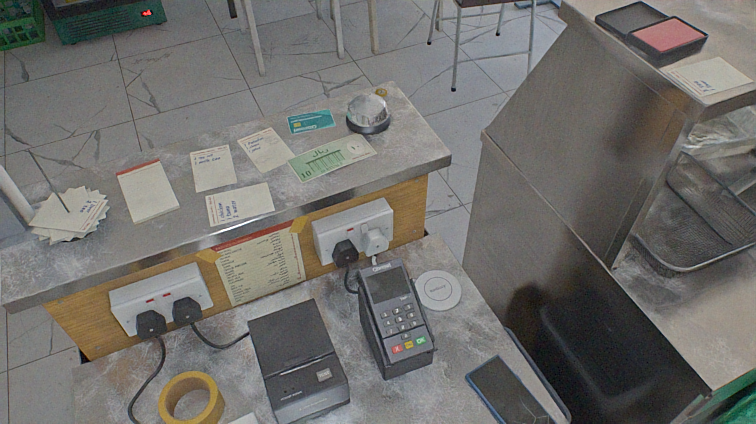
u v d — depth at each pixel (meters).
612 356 1.205
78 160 2.572
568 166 1.132
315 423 0.919
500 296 1.638
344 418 0.924
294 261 1.046
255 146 1.013
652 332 1.050
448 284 1.087
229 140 1.026
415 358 0.939
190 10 3.478
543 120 1.160
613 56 0.915
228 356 0.999
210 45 3.209
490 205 1.508
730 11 0.957
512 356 0.996
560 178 1.171
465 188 2.436
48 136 2.688
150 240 0.870
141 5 3.202
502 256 1.541
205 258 0.935
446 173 2.498
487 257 1.634
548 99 1.121
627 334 1.131
